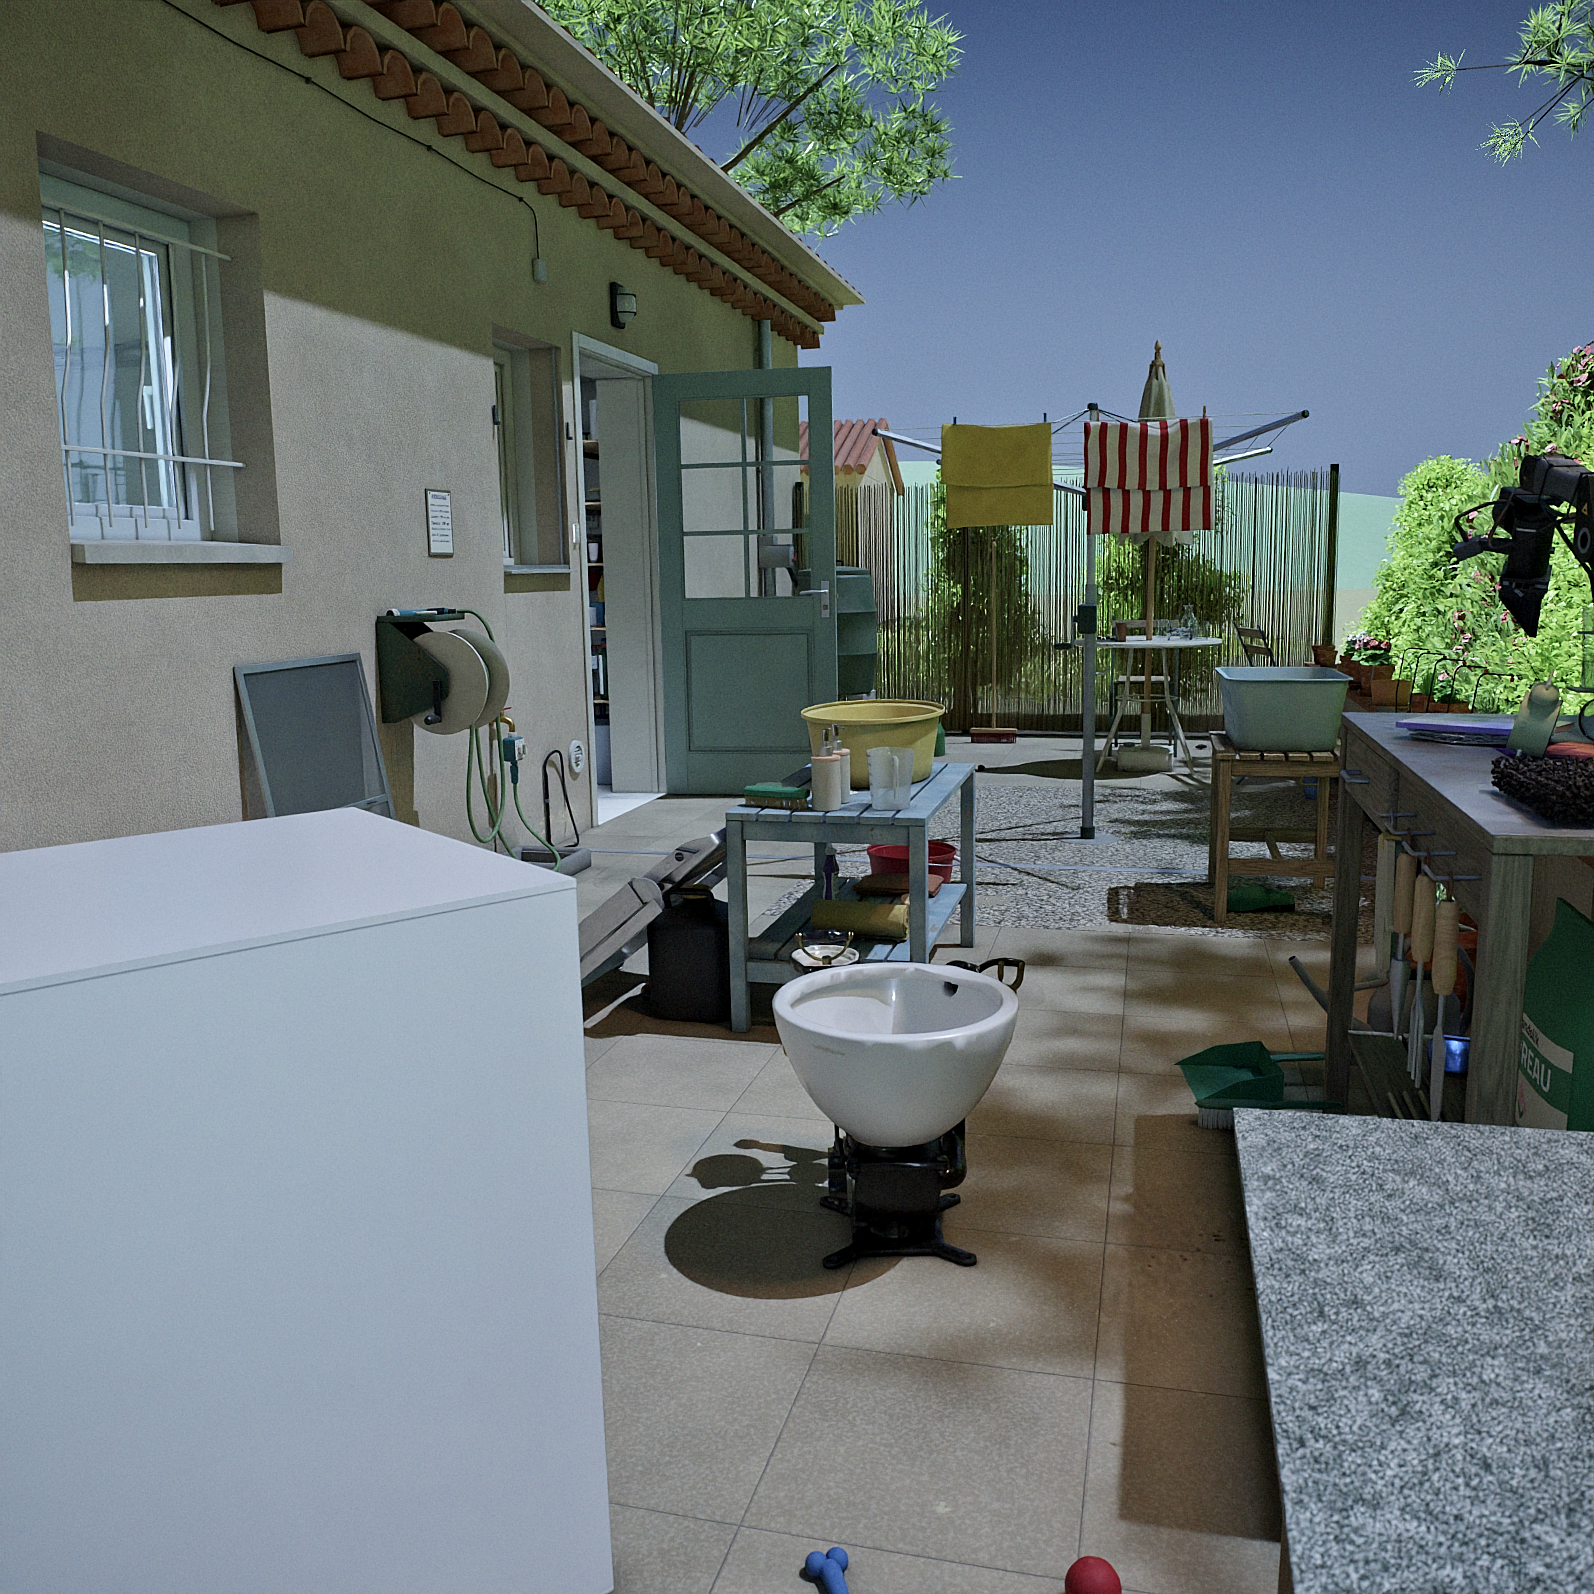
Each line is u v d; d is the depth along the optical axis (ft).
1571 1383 2.653
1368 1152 3.754
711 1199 7.979
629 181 18.989
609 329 20.047
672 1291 6.951
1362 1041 8.527
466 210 15.807
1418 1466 2.425
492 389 16.568
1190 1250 7.242
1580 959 6.349
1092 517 15.348
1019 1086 9.626
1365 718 8.216
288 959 3.803
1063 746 27.733
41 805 9.900
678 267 22.566
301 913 3.997
